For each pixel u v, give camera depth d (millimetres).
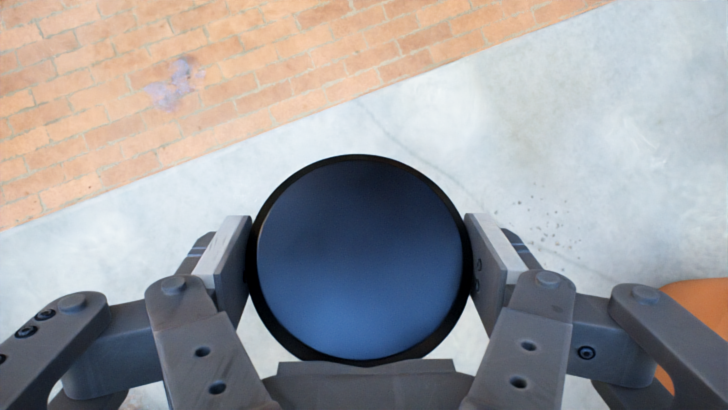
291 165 298
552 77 312
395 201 135
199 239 131
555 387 66
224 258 113
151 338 95
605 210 313
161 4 1153
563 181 311
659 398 96
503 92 309
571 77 313
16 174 1121
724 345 82
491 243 121
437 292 125
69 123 1132
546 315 90
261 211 133
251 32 1169
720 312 238
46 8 1132
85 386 93
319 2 1183
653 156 317
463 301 127
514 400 64
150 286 100
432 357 303
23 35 1127
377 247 129
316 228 130
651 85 317
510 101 309
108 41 1142
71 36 1135
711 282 274
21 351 80
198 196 293
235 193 295
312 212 132
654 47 318
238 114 1163
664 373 266
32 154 1124
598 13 315
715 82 321
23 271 284
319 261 127
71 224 287
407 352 120
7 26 1124
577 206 312
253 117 1166
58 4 1134
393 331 121
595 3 1239
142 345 95
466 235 134
